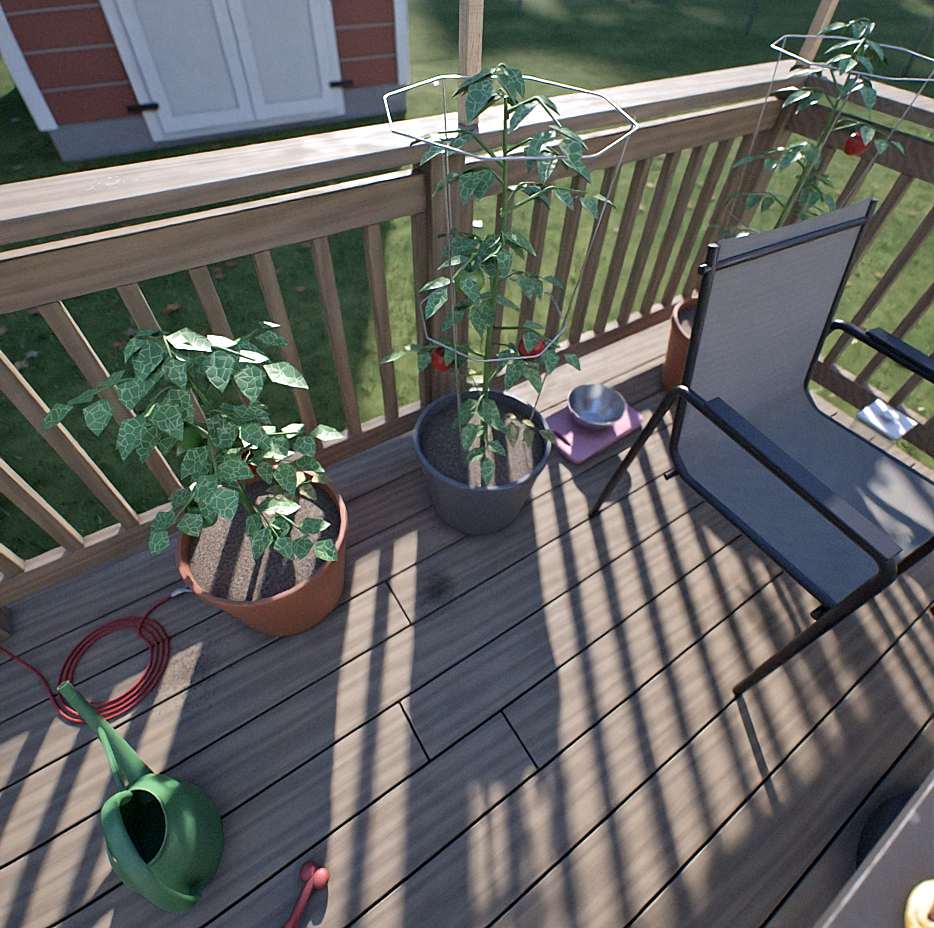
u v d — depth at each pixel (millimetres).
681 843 1083
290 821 1075
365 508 1595
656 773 1167
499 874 1036
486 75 750
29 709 1196
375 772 1140
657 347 2201
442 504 1456
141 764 1047
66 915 963
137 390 786
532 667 1305
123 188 835
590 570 1493
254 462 1099
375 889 1012
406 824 1081
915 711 1280
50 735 1156
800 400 1391
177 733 1170
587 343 1941
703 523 1618
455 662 1305
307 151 972
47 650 1275
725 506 1154
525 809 1109
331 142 1007
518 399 1513
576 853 1064
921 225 1511
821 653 1364
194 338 764
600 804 1121
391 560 1482
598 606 1421
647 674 1307
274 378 773
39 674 1232
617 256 1712
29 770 1111
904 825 522
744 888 1040
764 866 1065
